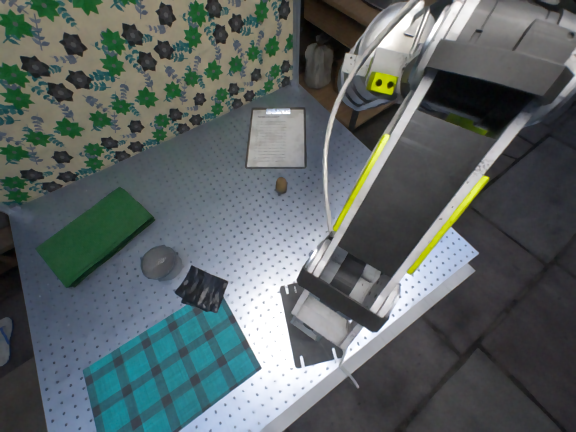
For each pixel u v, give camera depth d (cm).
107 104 72.0
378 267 19.3
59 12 54.0
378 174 17.5
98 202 77.1
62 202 80.8
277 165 84.8
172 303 66.2
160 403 56.6
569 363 121.4
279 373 58.7
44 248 70.9
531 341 125.7
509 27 12.3
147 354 60.9
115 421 55.5
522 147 179.1
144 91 74.7
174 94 80.3
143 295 67.3
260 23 78.6
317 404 116.0
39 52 56.9
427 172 16.2
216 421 55.0
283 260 70.7
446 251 70.7
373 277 26.1
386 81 28.0
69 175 81.7
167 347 61.5
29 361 126.7
